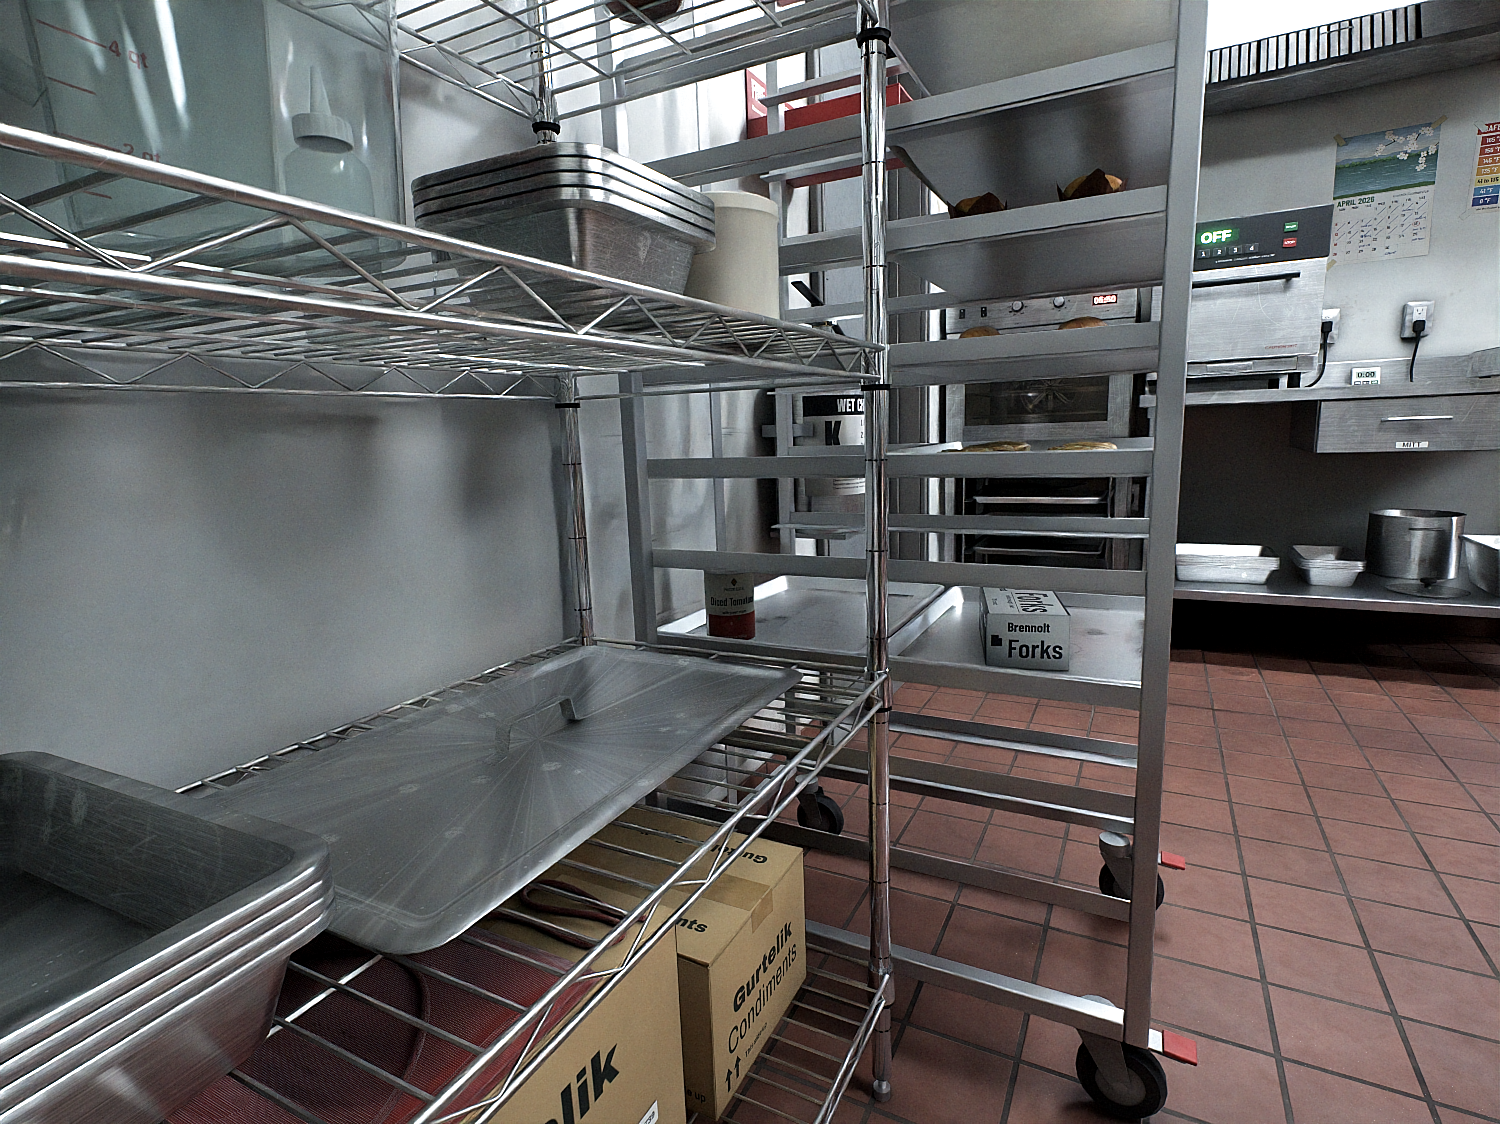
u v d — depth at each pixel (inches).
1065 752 52.23
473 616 36.88
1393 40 103.93
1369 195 107.94
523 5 37.94
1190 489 123.76
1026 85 31.00
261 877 14.73
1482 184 102.69
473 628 36.91
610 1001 22.83
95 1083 11.55
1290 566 113.41
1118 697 33.26
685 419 52.58
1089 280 43.99
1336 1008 43.22
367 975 22.56
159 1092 12.55
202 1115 17.32
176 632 25.70
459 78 34.75
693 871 34.11
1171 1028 42.15
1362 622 116.20
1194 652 107.79
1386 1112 36.85
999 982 37.45
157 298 16.58
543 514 40.77
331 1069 19.25
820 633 46.40
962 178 40.81
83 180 9.19
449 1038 14.37
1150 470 31.25
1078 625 46.16
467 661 36.68
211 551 26.52
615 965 23.09
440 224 20.00
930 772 37.83
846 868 58.23
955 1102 38.02
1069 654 40.57
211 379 26.28
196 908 15.53
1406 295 107.96
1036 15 34.45
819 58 67.85
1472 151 102.63
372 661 32.20
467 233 20.40
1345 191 109.05
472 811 22.78
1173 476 30.15
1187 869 56.68
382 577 32.42
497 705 31.71
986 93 31.71
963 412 111.24
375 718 31.59
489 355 29.97
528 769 25.51
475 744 27.76
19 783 18.96
